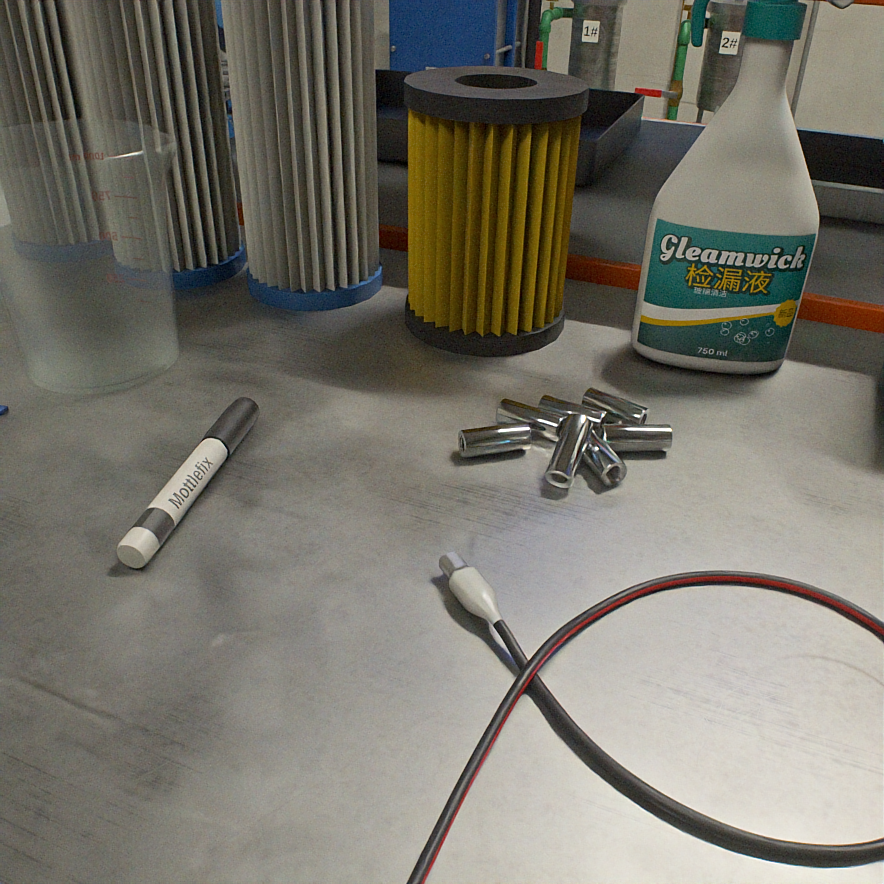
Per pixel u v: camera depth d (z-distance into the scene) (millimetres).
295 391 528
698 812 281
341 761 302
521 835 279
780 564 398
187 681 331
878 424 509
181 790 290
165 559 392
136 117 596
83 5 555
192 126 612
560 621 364
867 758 306
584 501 437
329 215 598
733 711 324
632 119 1031
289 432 488
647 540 411
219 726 314
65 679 330
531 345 579
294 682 332
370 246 642
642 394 534
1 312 620
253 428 491
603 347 589
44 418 495
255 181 597
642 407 489
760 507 436
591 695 330
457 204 526
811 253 514
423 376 548
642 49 2927
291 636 353
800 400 532
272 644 349
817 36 2702
